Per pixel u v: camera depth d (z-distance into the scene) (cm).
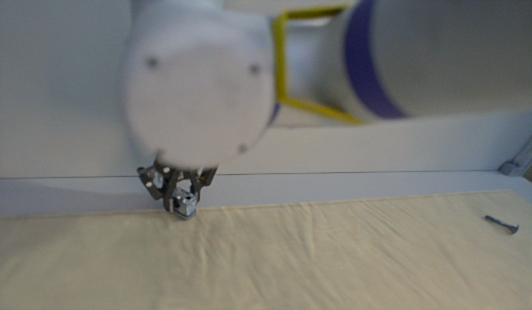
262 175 61.8
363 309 37.5
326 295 38.5
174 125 15.2
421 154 72.2
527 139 80.6
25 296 31.6
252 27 18.5
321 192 59.9
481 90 11.3
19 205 43.1
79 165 49.8
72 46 38.1
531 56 8.9
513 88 10.3
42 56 37.9
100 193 48.5
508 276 47.1
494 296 42.9
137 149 50.7
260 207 52.3
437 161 75.9
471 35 10.1
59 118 43.7
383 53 14.1
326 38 18.8
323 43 18.9
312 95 20.7
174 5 17.3
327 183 63.4
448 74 11.8
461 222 58.8
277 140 57.5
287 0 41.3
